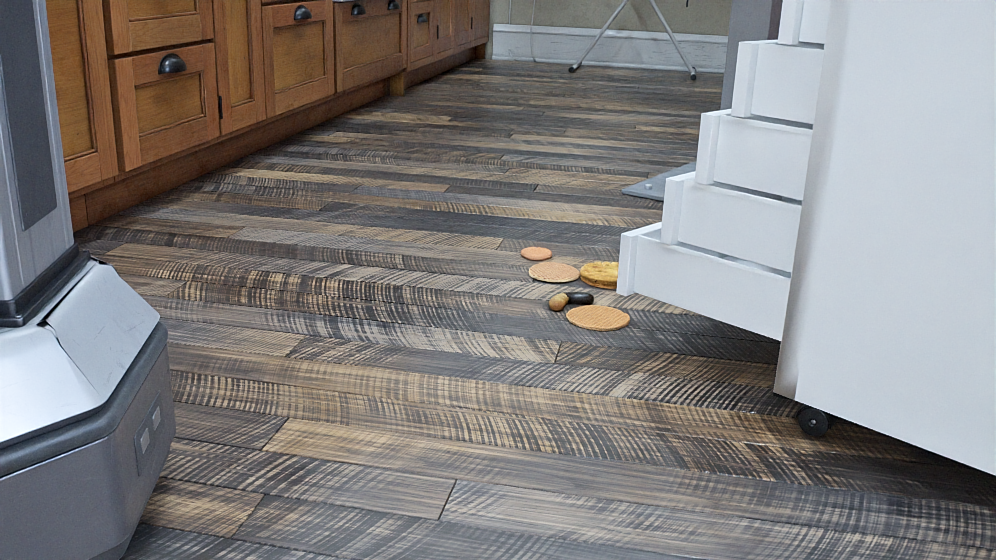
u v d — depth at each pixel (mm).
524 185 2327
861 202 996
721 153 1151
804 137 1066
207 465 1021
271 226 1912
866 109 969
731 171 1146
